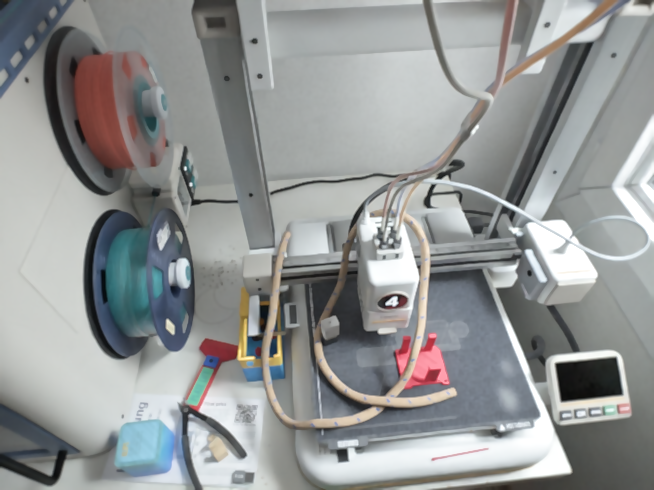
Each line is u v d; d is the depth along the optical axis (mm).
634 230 604
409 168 930
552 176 537
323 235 728
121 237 551
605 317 712
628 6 379
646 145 583
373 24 380
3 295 360
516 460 501
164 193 653
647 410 635
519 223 602
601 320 723
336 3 659
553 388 535
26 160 406
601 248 709
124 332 550
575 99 454
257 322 570
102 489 533
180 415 588
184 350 655
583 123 477
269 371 588
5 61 380
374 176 898
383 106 806
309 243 717
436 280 631
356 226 555
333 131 839
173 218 619
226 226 821
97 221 531
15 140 392
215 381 622
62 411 453
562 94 498
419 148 891
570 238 537
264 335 553
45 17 450
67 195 471
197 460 549
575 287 539
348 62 734
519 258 584
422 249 532
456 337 571
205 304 708
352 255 579
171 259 585
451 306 602
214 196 876
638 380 649
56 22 470
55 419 455
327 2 657
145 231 568
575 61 470
